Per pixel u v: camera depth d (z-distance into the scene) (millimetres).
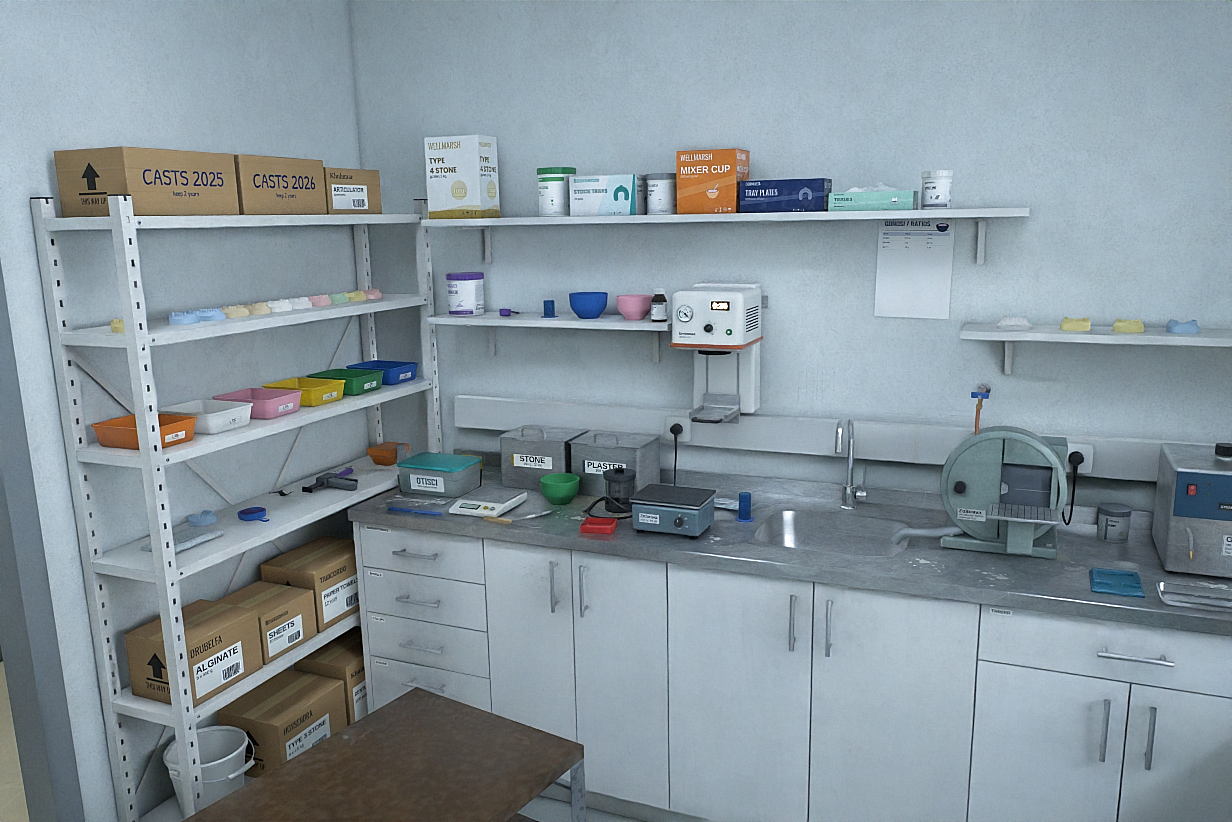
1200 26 2376
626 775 2772
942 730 2371
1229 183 2416
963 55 2597
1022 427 2725
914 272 2754
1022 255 2637
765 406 3014
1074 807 2279
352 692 3127
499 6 3103
